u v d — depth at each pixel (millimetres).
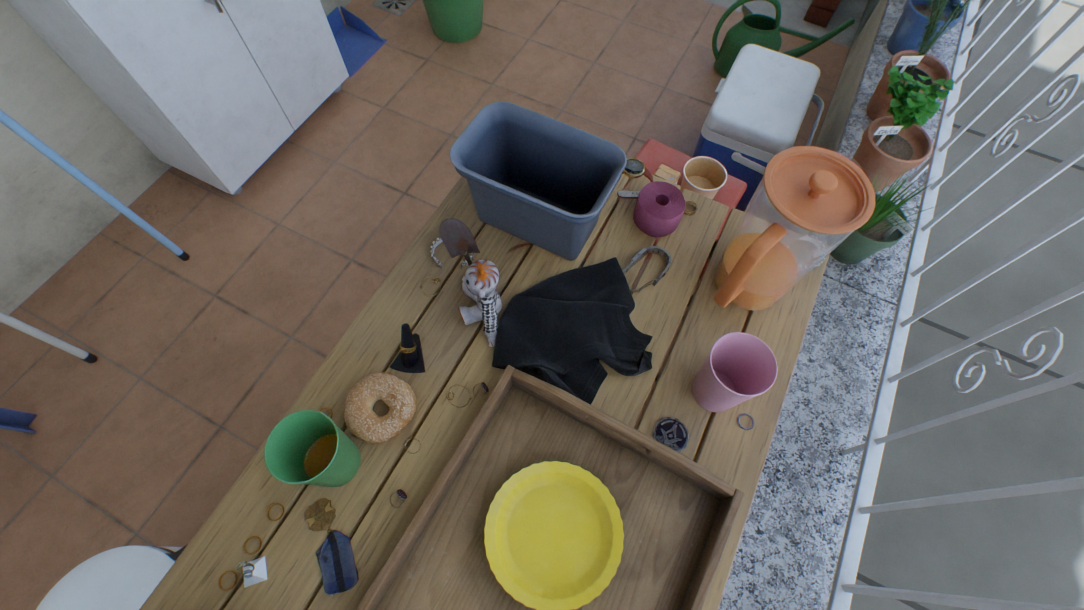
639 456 610
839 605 698
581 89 1935
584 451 611
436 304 704
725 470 612
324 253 1603
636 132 1842
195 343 1466
